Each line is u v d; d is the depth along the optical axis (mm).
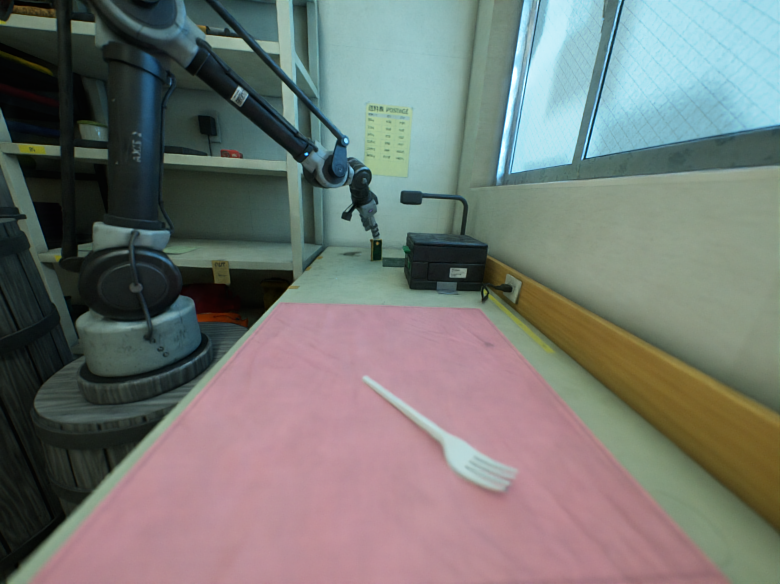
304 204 1301
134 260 441
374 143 1242
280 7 753
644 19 522
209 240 1275
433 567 200
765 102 355
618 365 393
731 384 292
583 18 713
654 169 485
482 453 292
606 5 603
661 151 474
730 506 255
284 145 622
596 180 480
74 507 469
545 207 623
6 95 878
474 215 1075
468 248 767
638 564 209
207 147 1202
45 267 925
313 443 292
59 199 1224
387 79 1172
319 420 322
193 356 537
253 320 1290
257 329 519
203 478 251
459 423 329
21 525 545
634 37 541
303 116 1192
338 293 730
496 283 794
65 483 456
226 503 232
